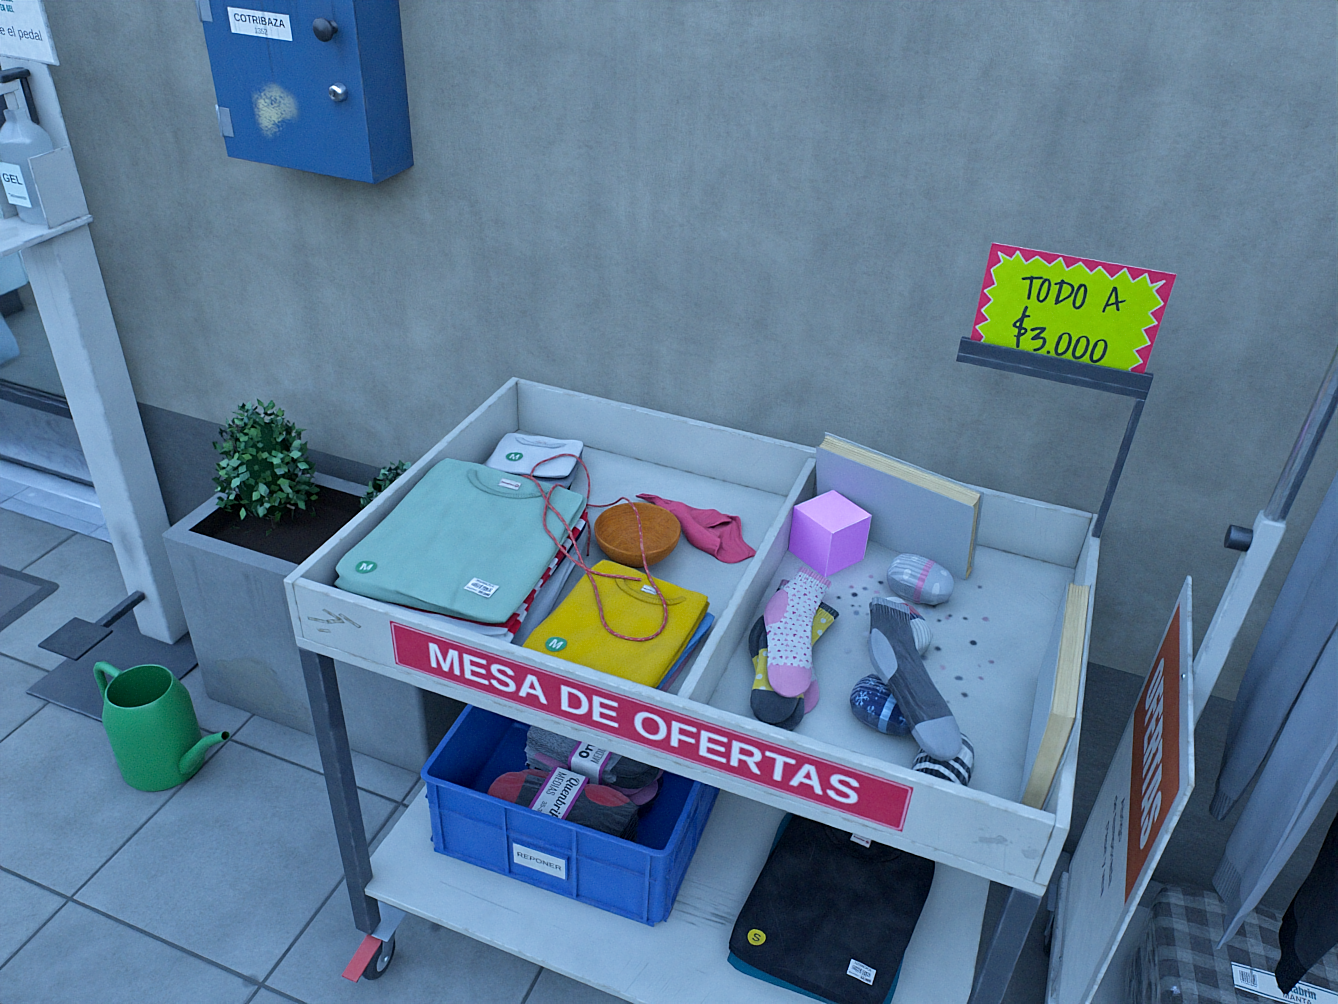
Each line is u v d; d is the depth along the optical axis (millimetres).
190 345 2181
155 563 2239
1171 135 1328
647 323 1751
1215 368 1454
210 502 2090
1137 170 1363
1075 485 1619
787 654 1293
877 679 1246
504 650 1214
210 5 1612
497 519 1425
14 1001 1687
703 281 1673
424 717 1999
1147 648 1719
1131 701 1782
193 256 2050
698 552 1526
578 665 1197
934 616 1432
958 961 1574
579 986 1747
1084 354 1326
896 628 1288
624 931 1592
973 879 1692
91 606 2456
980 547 1564
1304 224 1325
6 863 1892
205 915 1824
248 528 2118
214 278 2059
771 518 1603
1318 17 1212
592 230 1699
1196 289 1410
